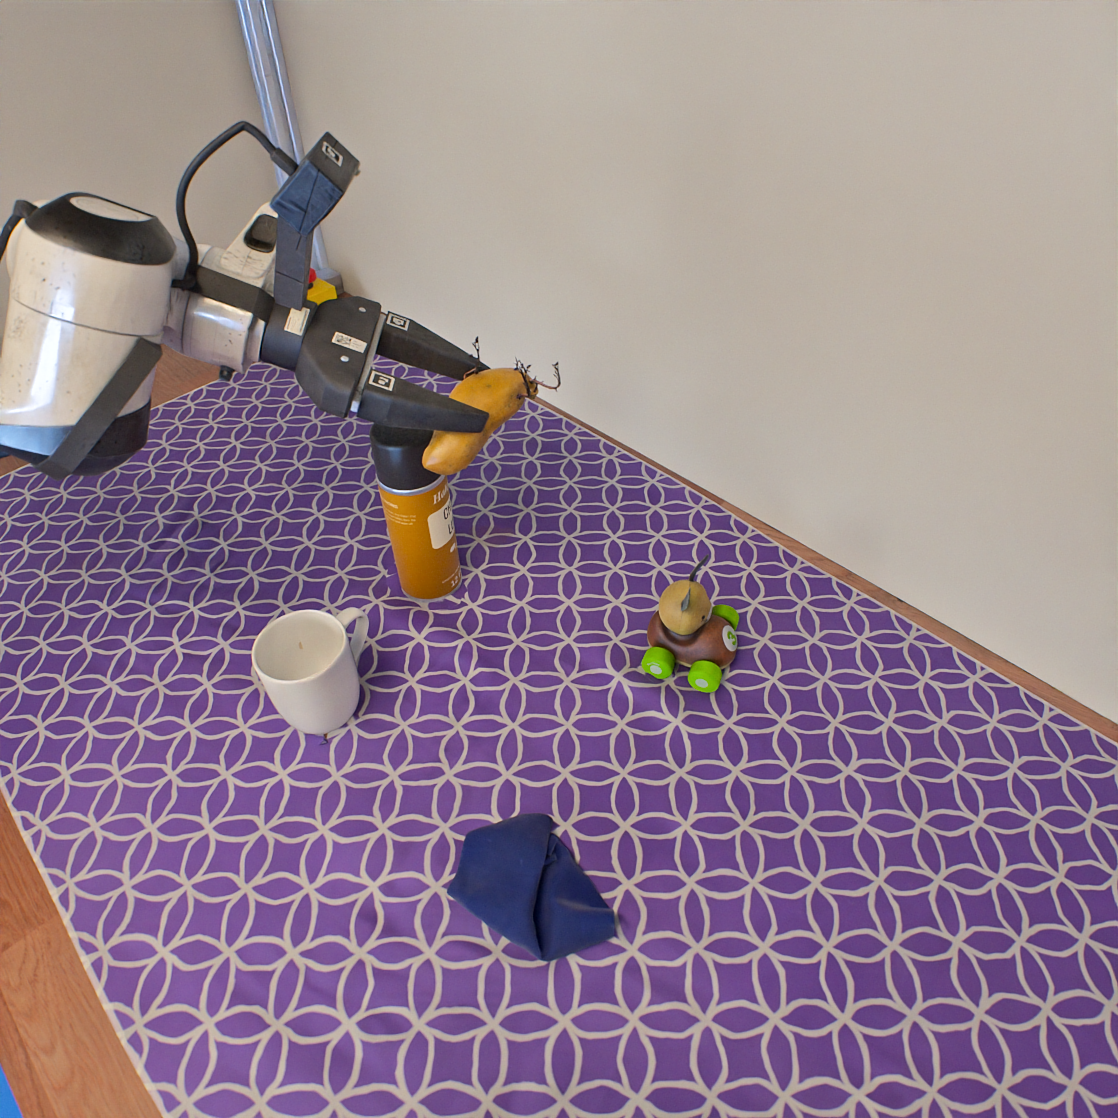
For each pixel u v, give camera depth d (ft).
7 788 2.233
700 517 2.998
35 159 3.293
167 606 2.741
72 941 1.918
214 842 2.108
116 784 2.239
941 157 1.863
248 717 2.399
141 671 2.536
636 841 2.085
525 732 2.338
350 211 3.981
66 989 1.837
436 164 3.288
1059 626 2.275
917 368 2.200
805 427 2.600
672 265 2.657
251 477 3.253
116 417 1.714
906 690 2.404
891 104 1.882
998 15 1.619
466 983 1.840
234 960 1.885
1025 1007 1.751
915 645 2.528
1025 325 1.923
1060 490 2.070
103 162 3.490
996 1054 1.685
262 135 1.681
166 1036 1.761
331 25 3.307
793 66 2.007
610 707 2.394
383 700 2.429
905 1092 1.643
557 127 2.703
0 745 2.340
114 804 2.193
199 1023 1.781
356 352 2.010
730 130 2.237
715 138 2.286
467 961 1.876
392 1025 1.776
